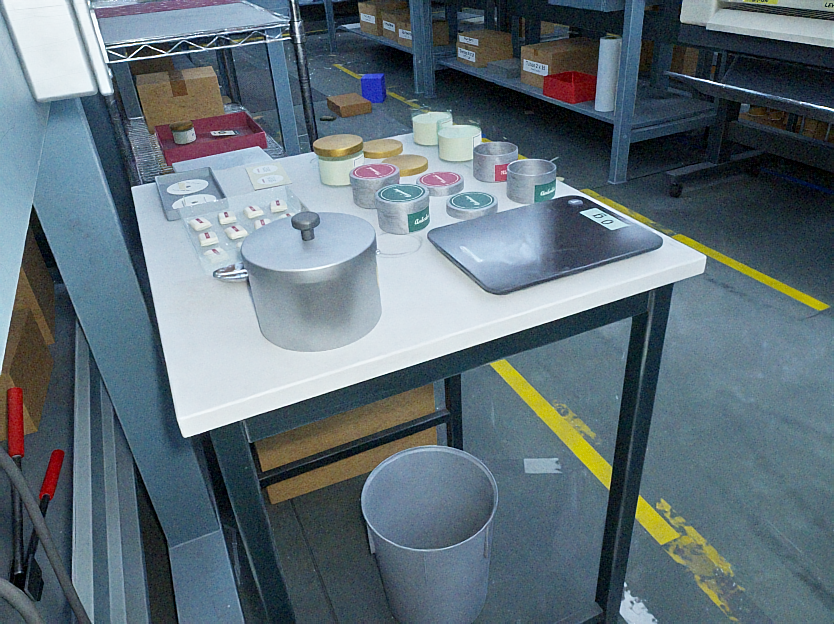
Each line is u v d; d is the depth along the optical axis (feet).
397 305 2.141
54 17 1.245
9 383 4.319
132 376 3.293
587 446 5.194
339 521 4.706
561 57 11.548
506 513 4.673
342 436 4.827
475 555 3.584
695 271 2.312
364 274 1.903
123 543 3.673
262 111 15.192
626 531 3.085
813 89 7.383
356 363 1.879
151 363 3.303
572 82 11.732
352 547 4.504
